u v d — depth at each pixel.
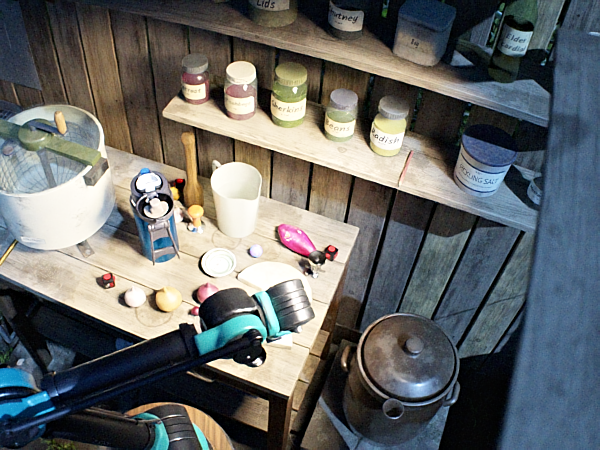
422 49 1.157
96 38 1.671
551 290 0.277
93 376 0.879
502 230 1.657
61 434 0.935
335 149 1.445
